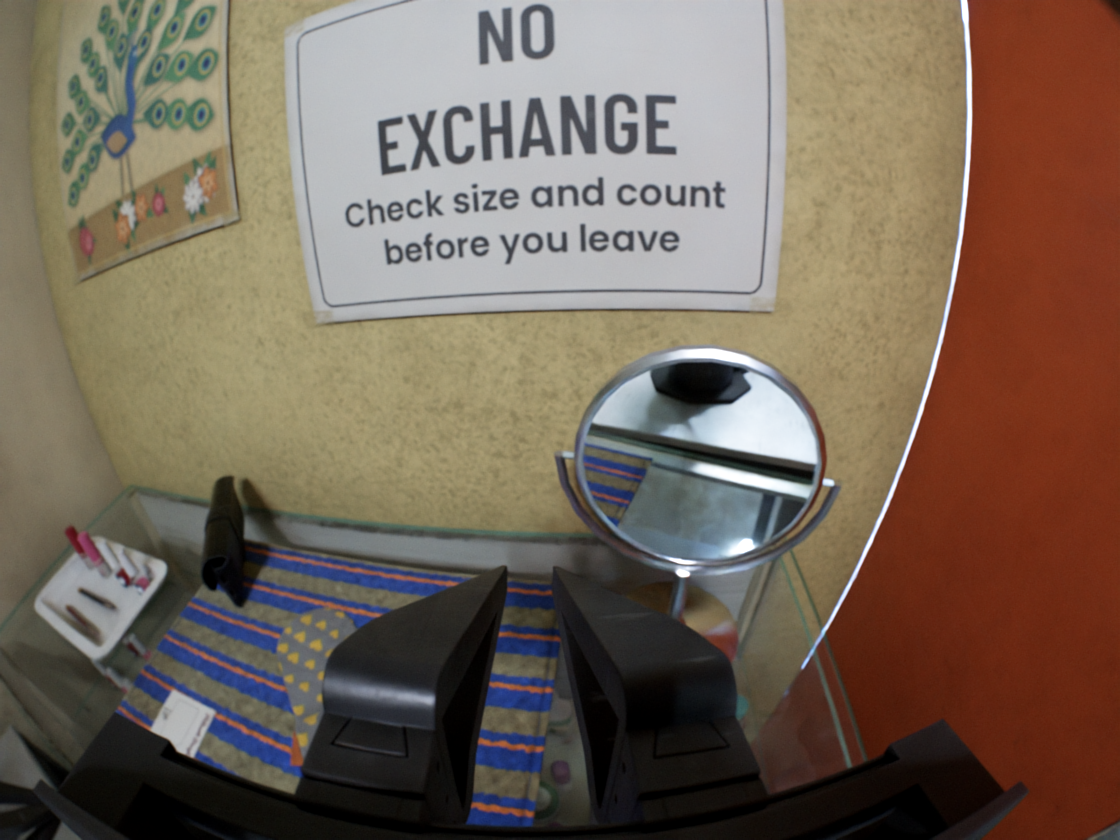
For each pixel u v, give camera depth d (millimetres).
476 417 439
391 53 275
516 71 286
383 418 445
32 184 282
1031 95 178
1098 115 120
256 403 446
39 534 343
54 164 277
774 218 330
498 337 399
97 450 499
